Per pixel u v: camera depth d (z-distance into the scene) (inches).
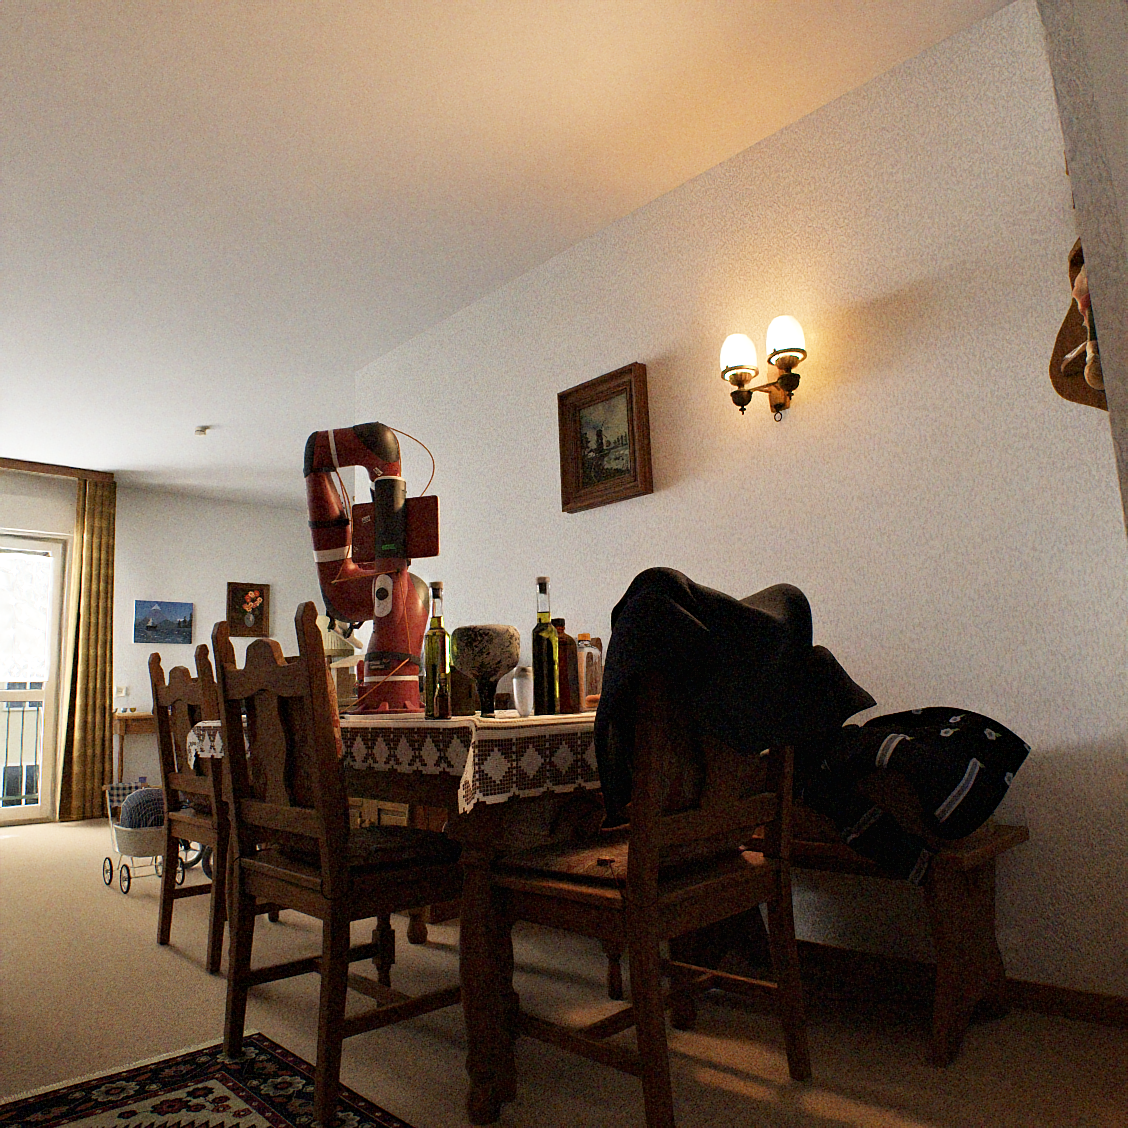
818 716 63.57
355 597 87.01
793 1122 58.97
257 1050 74.58
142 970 99.03
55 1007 86.35
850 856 73.03
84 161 105.13
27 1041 77.06
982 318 85.48
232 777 76.89
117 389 182.21
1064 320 79.13
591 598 122.91
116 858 176.12
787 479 100.86
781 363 97.28
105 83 91.81
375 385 172.29
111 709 240.03
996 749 72.12
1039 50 82.85
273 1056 73.22
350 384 185.98
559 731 65.85
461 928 63.03
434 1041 76.36
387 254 132.22
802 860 84.72
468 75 94.08
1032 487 80.82
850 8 85.82
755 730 61.93
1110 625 74.99
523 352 138.68
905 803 71.64
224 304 146.04
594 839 71.88
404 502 86.31
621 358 122.41
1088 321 54.41
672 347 115.55
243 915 75.74
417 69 92.77
